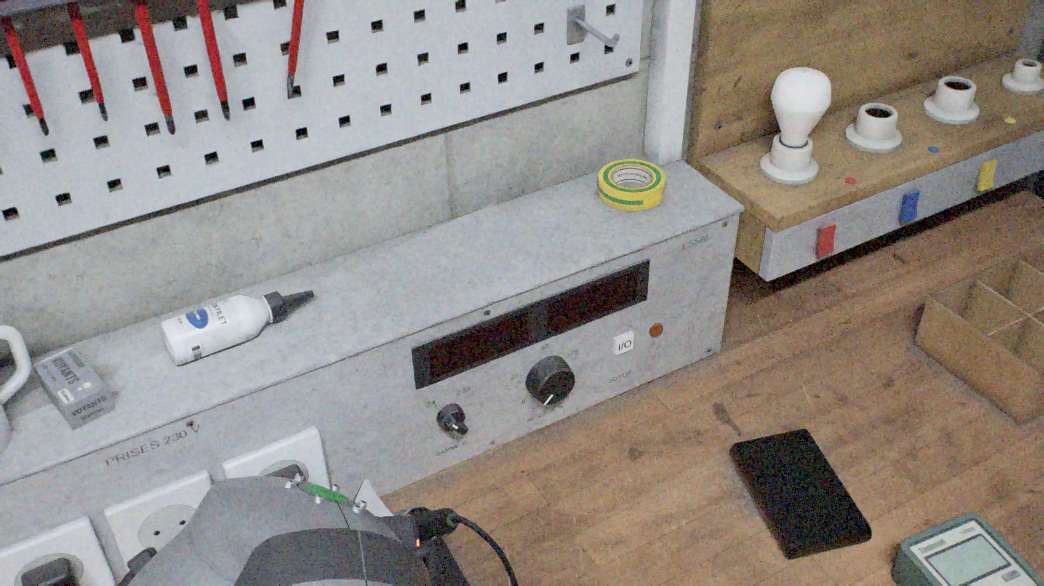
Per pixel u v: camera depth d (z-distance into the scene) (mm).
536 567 925
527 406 1023
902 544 888
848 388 1097
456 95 919
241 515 441
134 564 502
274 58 813
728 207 1020
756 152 1125
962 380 1102
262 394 841
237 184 857
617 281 982
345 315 898
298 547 418
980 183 1174
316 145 875
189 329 833
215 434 839
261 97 825
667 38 988
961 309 1157
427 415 956
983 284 1127
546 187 1054
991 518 962
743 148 1132
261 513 443
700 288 1060
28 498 781
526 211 1018
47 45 722
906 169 1096
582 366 1032
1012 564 874
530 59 939
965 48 1252
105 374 844
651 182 1021
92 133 772
